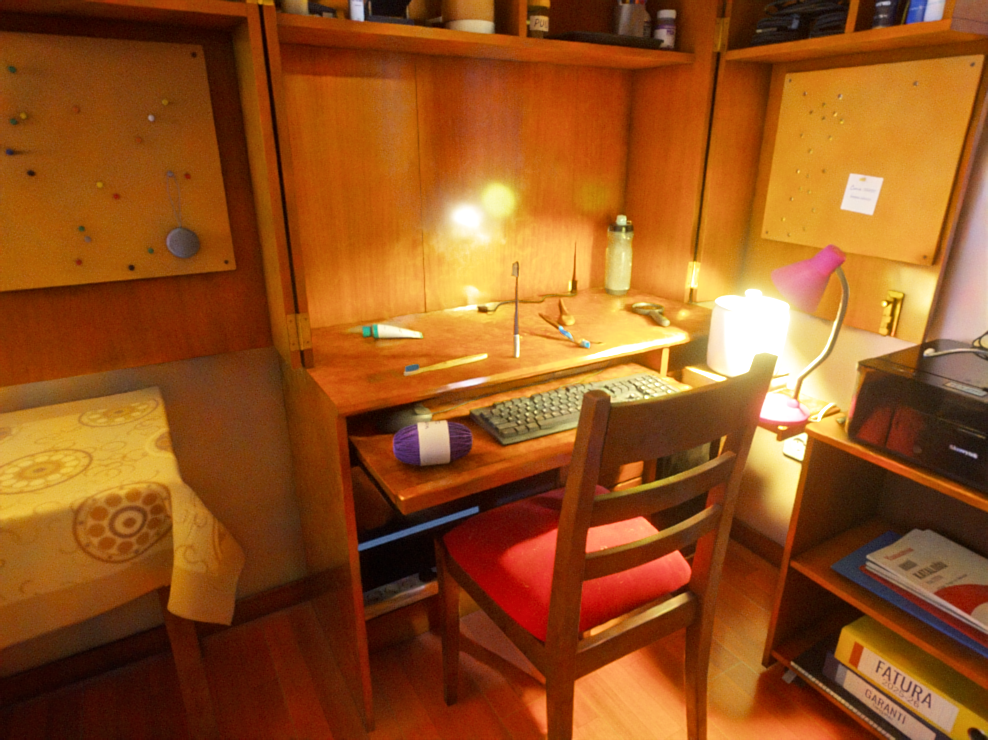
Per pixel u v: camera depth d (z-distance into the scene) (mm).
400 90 1352
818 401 1334
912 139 1242
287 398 1392
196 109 1073
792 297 1146
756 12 1427
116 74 1001
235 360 1384
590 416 736
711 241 1591
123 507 907
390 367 1176
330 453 1112
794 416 1220
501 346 1297
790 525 1307
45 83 960
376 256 1440
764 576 1765
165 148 1067
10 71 934
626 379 1334
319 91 1269
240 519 1506
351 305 1446
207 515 976
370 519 1540
